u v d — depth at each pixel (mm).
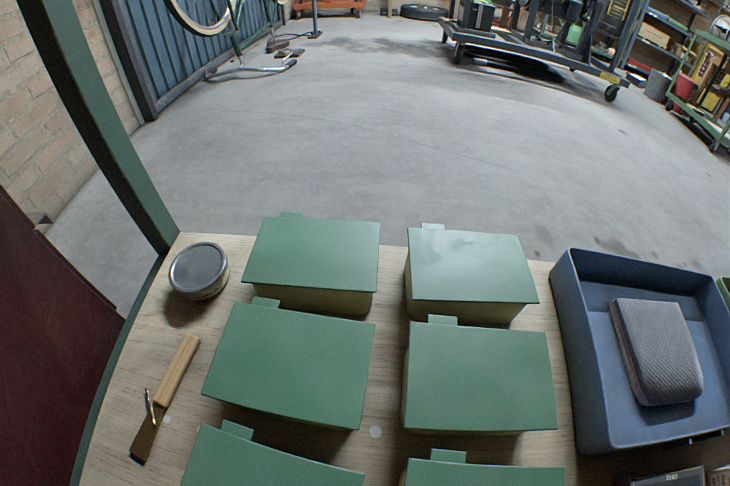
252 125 1022
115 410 280
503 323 343
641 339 299
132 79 953
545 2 1213
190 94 1301
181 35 1180
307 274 318
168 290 381
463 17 1301
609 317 345
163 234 406
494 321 339
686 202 846
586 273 381
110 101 255
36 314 246
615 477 228
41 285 254
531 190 802
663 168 993
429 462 212
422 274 318
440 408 238
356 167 844
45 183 696
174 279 354
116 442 258
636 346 294
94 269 637
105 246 684
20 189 601
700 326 323
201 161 892
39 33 147
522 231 702
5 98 462
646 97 1814
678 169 1016
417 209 740
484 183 811
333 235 350
